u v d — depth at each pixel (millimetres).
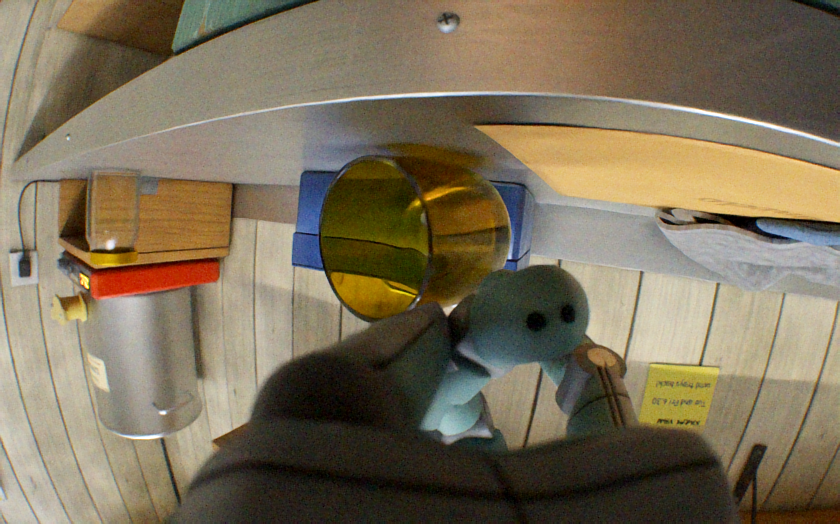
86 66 610
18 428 506
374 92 90
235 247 718
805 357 334
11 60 414
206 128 131
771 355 360
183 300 664
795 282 336
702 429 400
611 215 438
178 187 572
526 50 74
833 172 61
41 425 578
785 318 350
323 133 141
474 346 83
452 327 90
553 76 73
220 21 119
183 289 663
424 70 84
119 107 157
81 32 554
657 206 265
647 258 423
